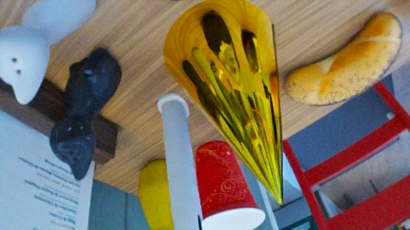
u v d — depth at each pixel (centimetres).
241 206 25.1
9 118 19.9
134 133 30.1
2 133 18.6
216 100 17.0
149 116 28.6
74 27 16.2
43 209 18.4
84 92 18.8
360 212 57.1
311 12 22.5
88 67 19.3
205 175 29.5
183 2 20.3
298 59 26.3
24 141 20.2
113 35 21.2
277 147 14.6
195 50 19.0
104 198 40.1
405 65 135.5
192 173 21.1
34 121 20.5
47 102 21.6
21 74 10.8
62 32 14.9
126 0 19.3
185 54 19.8
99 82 19.6
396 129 59.1
